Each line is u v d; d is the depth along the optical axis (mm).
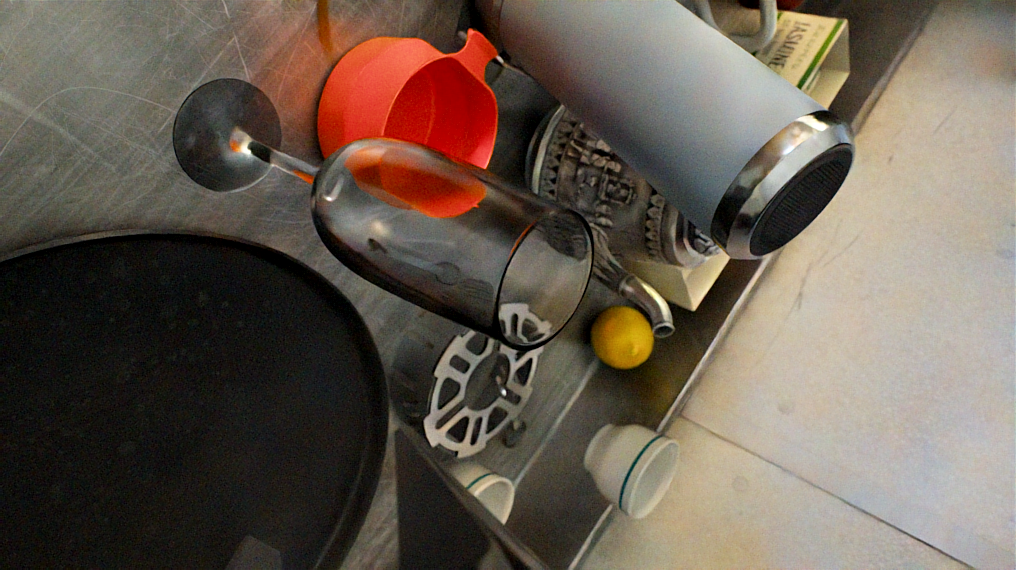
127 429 383
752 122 321
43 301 327
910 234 742
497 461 689
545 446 737
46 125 307
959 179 752
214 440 427
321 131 399
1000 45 815
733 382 733
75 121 314
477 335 590
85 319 345
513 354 562
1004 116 769
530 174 538
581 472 709
